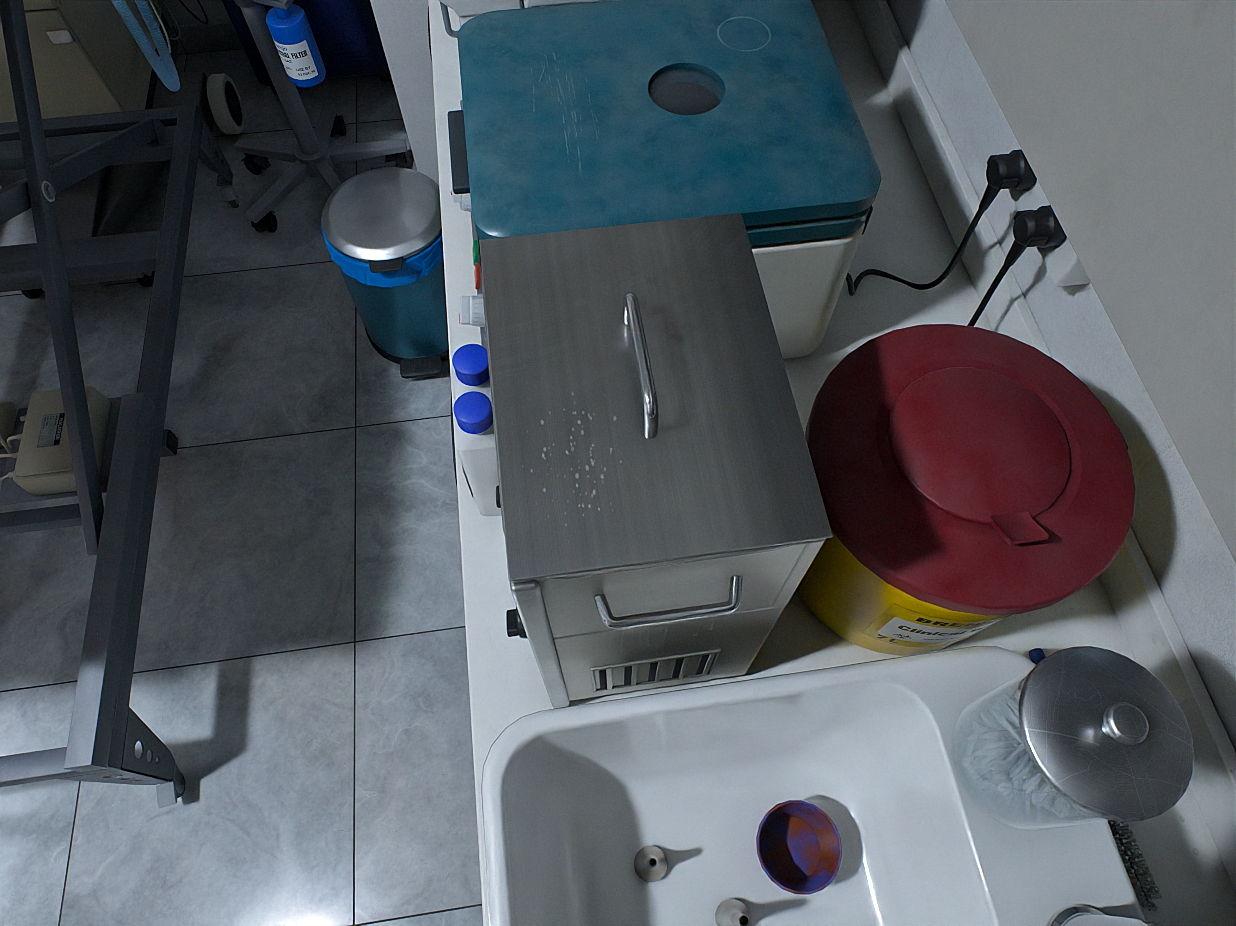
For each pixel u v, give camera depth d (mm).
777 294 765
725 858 637
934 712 571
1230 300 177
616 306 502
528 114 699
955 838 549
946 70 963
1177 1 181
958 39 928
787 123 697
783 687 578
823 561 658
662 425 464
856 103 1074
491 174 668
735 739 637
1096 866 527
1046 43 226
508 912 513
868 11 1113
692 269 516
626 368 482
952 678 582
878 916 615
